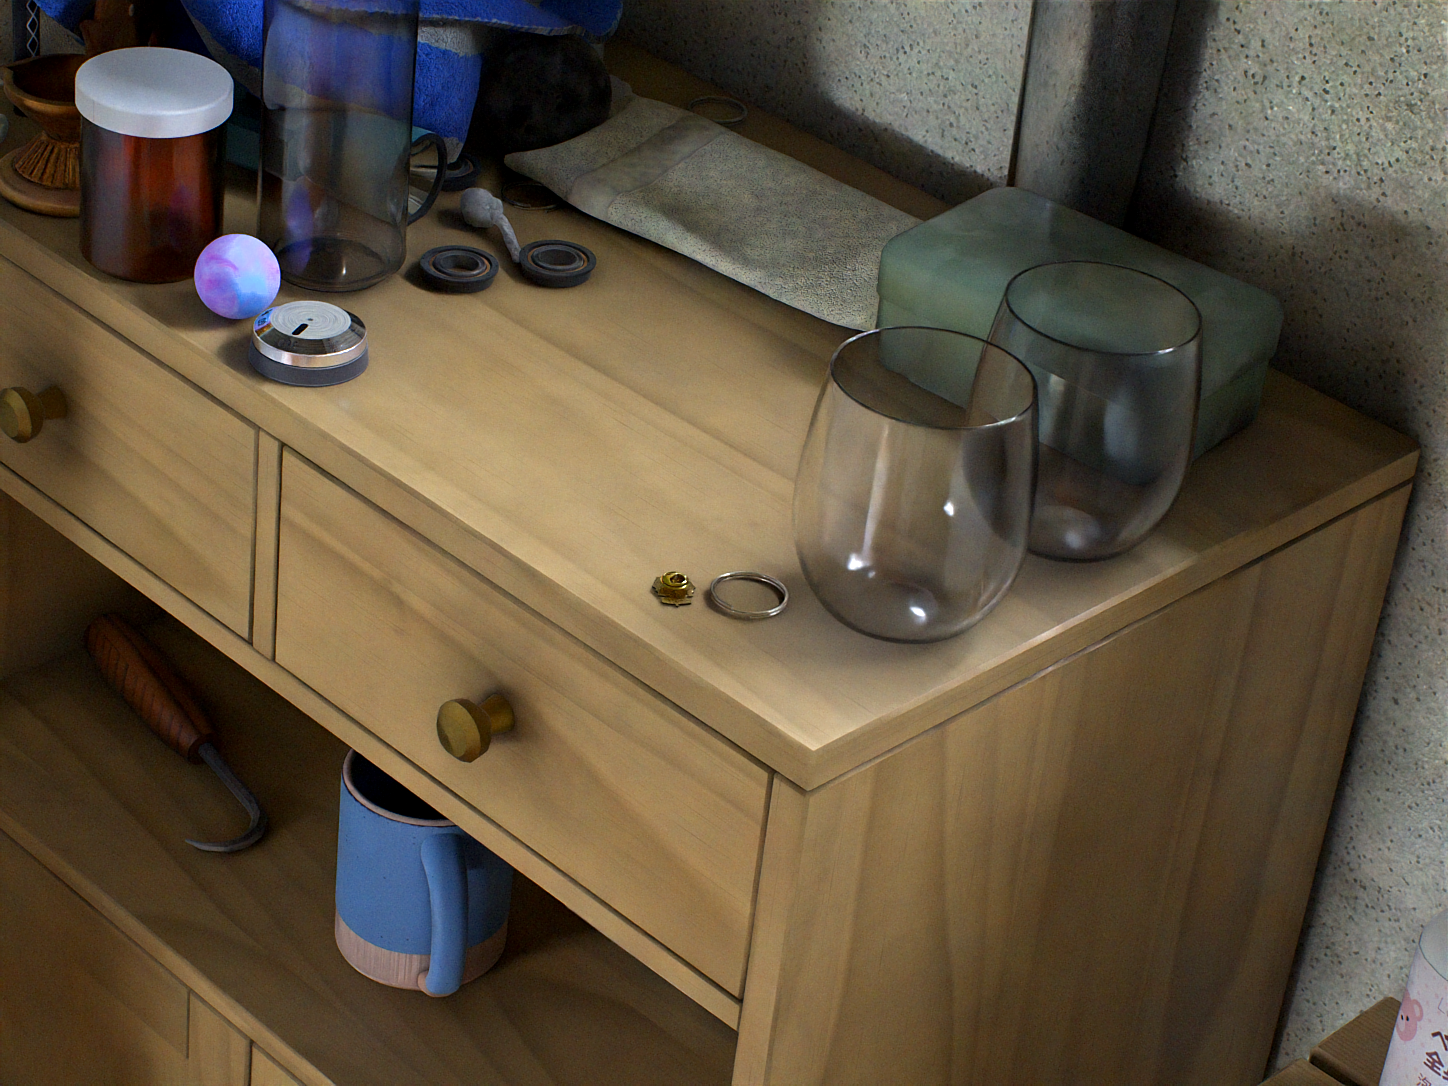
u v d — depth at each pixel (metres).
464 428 1.320
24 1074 1.700
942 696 1.196
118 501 1.439
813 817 1.170
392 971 1.519
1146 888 1.392
